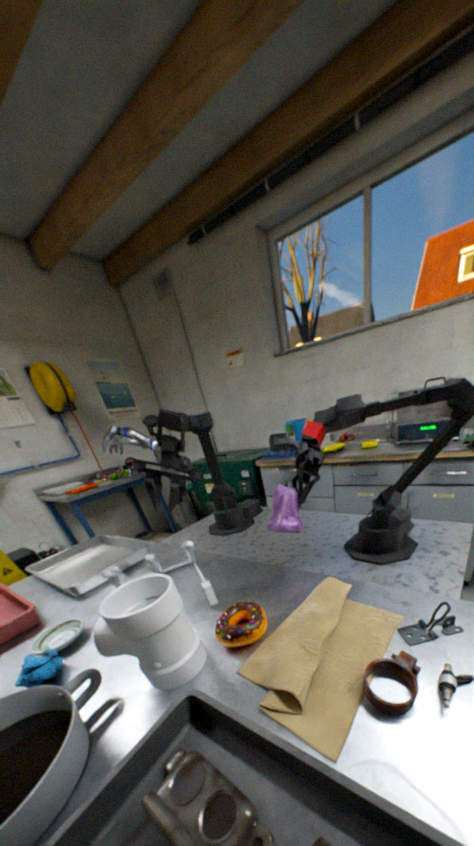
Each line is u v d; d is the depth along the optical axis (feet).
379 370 5.913
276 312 6.698
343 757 0.988
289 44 3.765
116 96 3.980
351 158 4.558
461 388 1.798
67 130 4.294
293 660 1.313
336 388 6.533
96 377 7.969
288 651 1.375
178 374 8.630
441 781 0.885
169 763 1.012
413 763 0.939
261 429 8.164
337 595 1.680
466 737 0.979
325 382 6.585
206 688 1.334
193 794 0.871
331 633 1.504
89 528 6.908
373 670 1.235
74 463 7.844
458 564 2.254
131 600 1.356
